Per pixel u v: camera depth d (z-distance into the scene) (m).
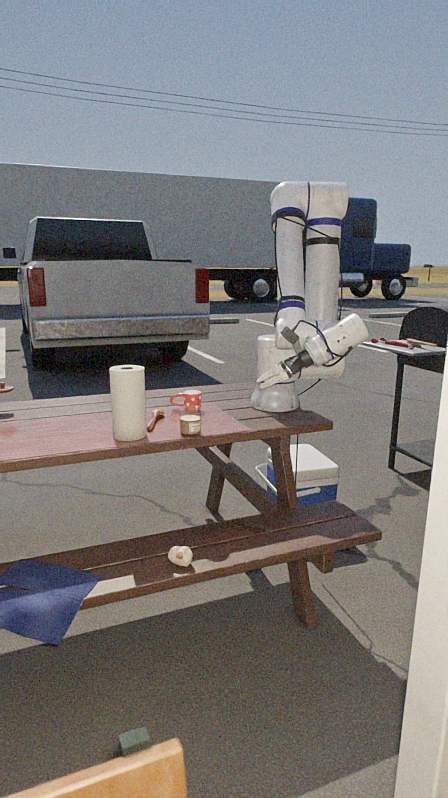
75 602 1.340
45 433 1.746
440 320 2.854
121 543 1.621
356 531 1.706
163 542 1.628
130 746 0.537
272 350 1.991
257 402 2.070
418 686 0.873
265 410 2.039
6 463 1.504
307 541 1.641
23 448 1.602
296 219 1.906
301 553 1.599
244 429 1.805
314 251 1.970
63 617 1.320
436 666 0.829
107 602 1.381
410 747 0.907
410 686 0.892
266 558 1.551
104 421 1.884
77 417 1.931
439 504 0.791
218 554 1.563
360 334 1.645
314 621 1.890
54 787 0.501
